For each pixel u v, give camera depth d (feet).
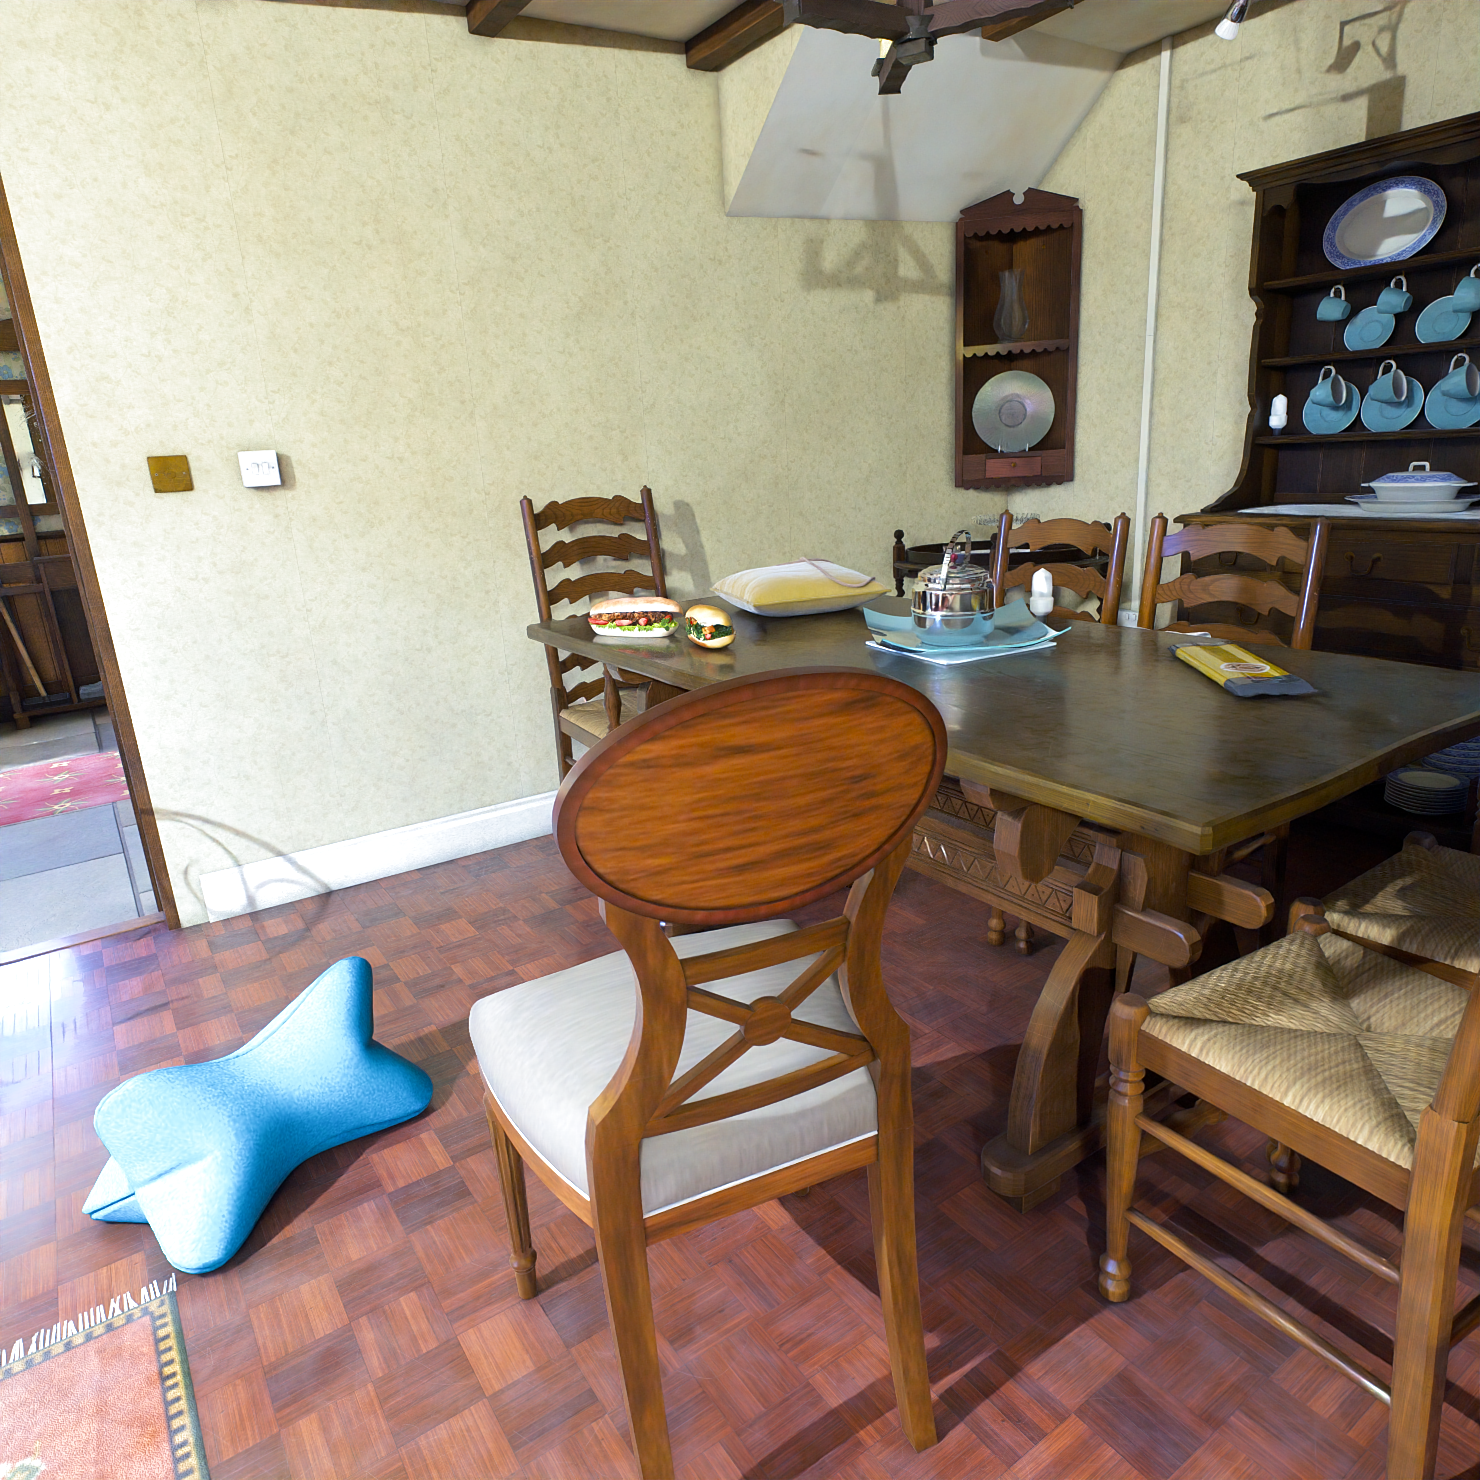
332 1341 4.524
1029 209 11.312
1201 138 10.025
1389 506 8.415
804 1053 3.643
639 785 2.695
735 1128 3.434
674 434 10.269
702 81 9.639
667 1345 4.399
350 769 9.254
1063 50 10.062
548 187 9.089
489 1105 4.349
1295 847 9.005
